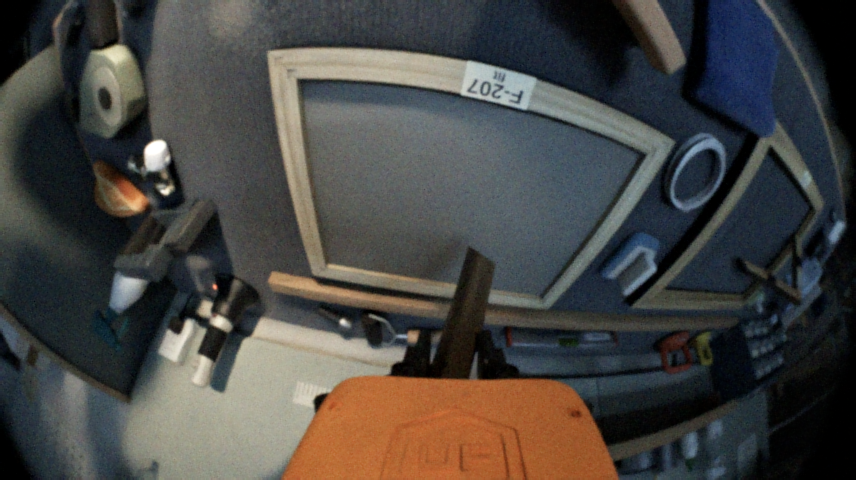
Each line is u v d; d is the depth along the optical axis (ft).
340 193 0.868
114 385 1.050
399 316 1.555
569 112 0.560
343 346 1.849
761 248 0.745
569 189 0.749
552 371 1.804
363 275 1.170
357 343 1.876
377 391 0.304
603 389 1.632
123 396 1.102
